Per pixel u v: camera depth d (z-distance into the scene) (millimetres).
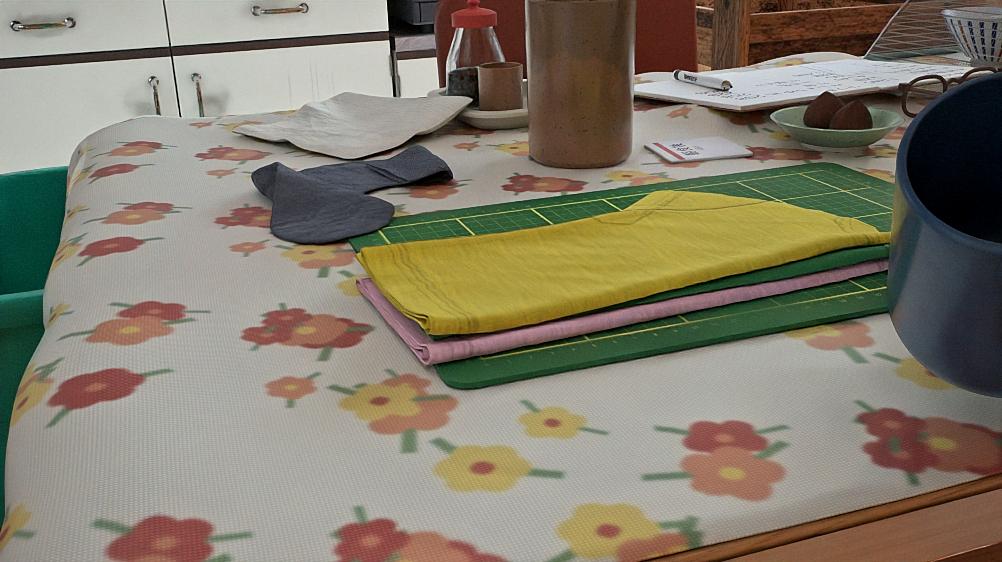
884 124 779
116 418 377
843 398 390
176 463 348
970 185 381
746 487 335
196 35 2002
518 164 757
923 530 331
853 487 332
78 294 512
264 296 513
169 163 772
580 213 623
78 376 413
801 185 667
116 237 590
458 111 859
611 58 710
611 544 307
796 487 334
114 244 579
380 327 472
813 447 357
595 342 441
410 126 841
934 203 383
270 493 337
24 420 394
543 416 386
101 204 665
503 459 356
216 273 542
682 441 364
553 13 700
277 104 2099
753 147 785
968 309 325
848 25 1574
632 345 437
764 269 492
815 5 2046
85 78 1960
